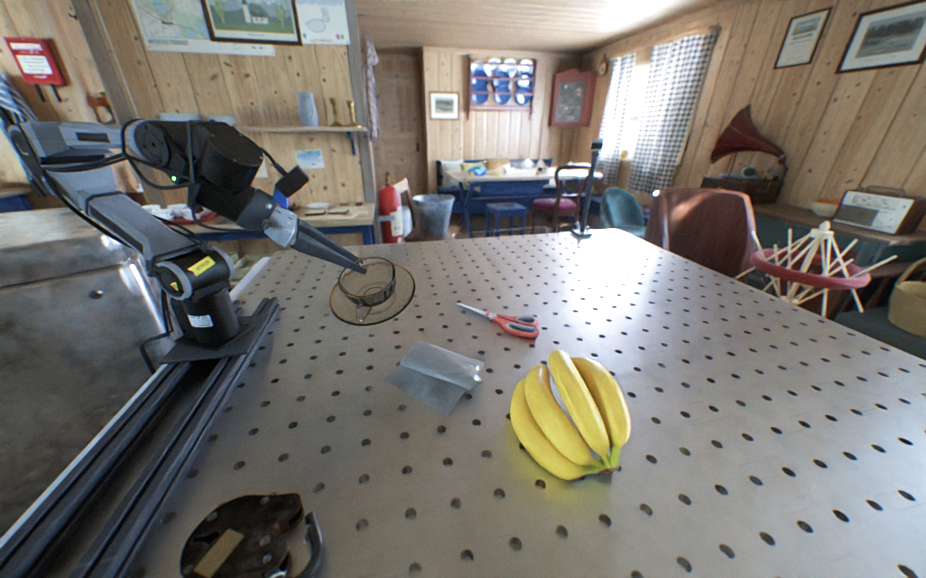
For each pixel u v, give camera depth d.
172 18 1.626
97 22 1.580
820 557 0.314
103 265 0.894
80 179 0.513
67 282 0.835
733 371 0.556
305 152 1.991
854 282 1.169
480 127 4.776
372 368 0.567
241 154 0.396
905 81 1.819
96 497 0.354
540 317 0.713
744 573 0.302
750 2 2.536
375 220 2.250
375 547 0.319
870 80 1.949
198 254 0.524
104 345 0.921
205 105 1.798
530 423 0.412
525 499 0.362
